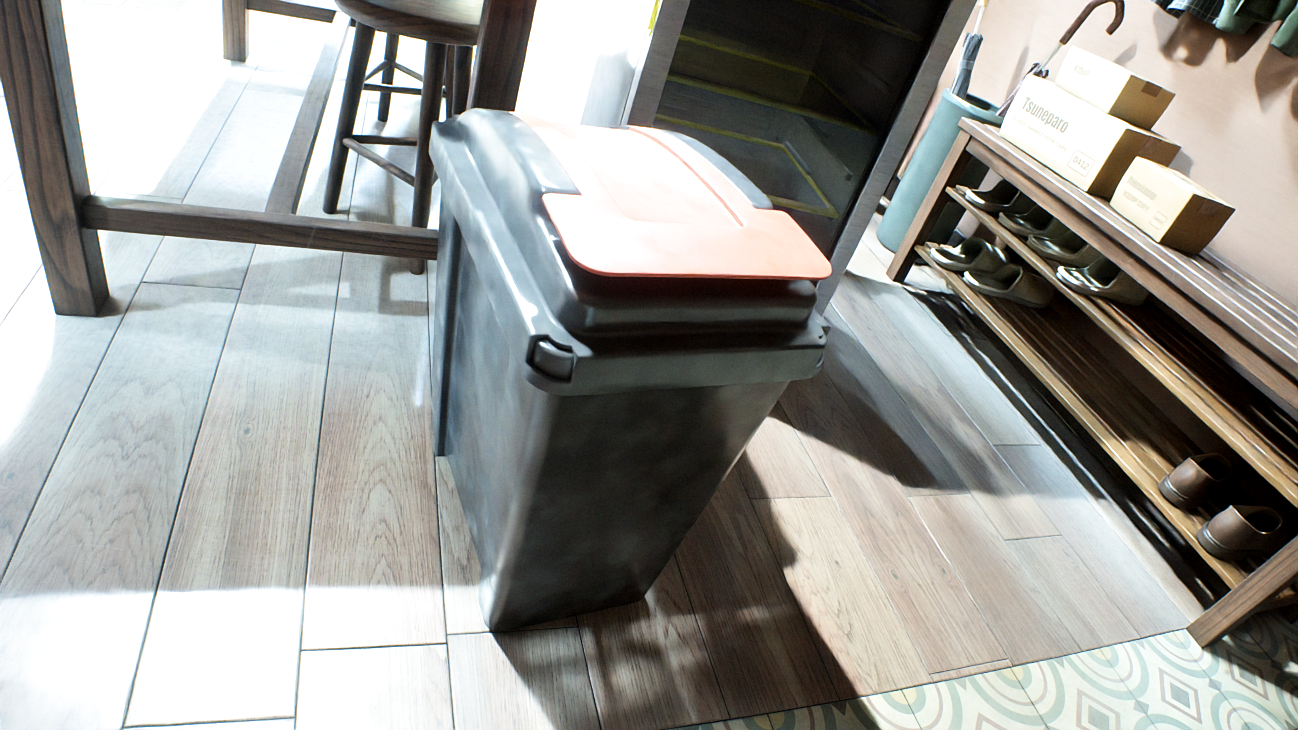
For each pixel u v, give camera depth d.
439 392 0.893
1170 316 1.520
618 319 0.512
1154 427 1.417
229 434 0.885
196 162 1.370
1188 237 1.280
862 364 1.495
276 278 1.159
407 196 1.500
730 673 0.832
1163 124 1.544
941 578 1.059
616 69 1.231
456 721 0.695
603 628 0.833
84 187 0.882
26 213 1.095
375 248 1.039
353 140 1.261
